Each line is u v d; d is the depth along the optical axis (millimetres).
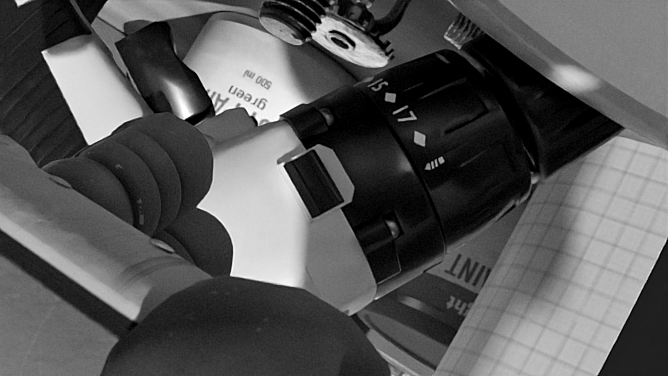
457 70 269
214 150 277
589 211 363
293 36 264
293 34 263
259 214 262
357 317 634
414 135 261
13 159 93
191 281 79
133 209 141
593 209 362
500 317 367
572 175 377
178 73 299
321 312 73
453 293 475
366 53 304
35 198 86
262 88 476
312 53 477
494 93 263
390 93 270
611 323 337
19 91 299
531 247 375
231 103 478
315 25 262
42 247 81
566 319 348
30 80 299
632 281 339
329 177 260
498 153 261
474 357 367
